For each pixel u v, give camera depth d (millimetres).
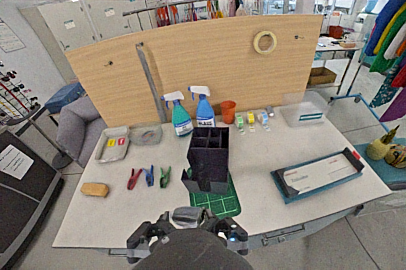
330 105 2139
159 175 660
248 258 1005
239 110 919
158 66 700
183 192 592
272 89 845
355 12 4652
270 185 571
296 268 903
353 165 550
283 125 798
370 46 1422
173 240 117
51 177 1475
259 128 803
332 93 2389
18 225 1076
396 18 1154
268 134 765
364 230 980
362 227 997
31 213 1181
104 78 701
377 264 837
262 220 483
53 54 3399
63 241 465
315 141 694
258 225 473
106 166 722
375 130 1691
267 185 573
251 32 640
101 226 508
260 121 825
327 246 962
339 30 4726
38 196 1279
